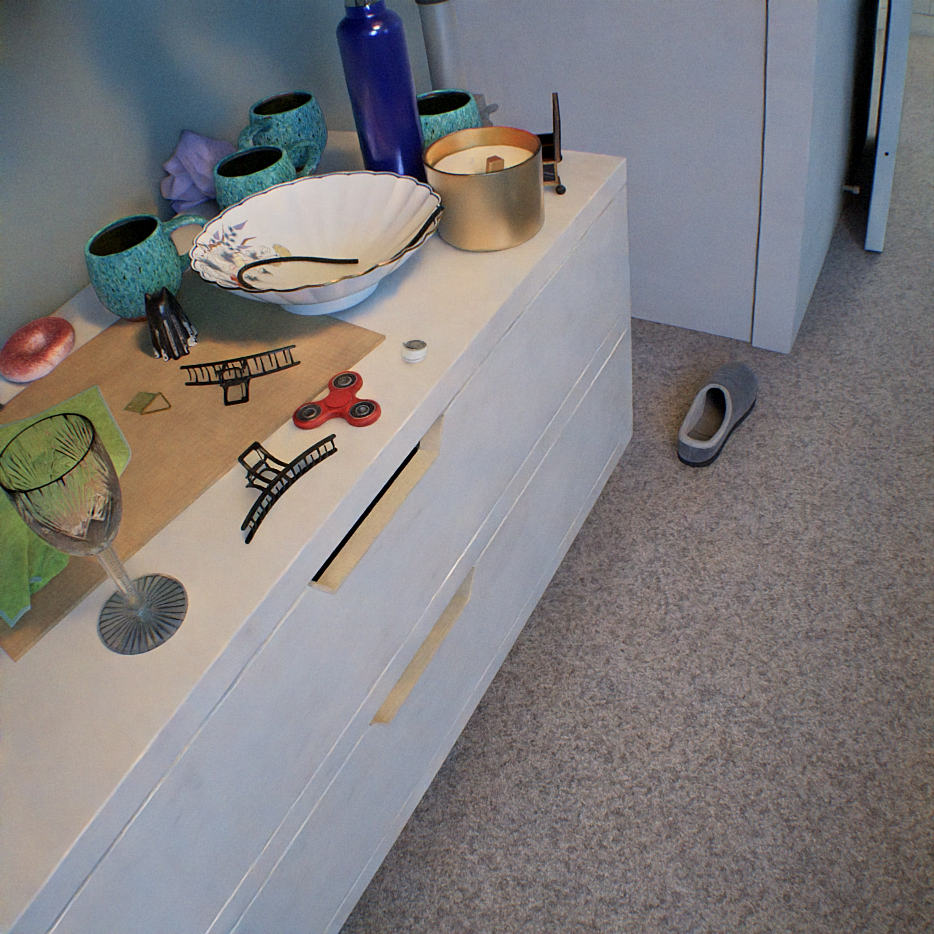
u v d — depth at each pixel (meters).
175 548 0.648
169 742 0.545
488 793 1.074
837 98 1.505
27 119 0.880
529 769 1.090
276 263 0.878
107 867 0.514
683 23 1.265
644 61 1.344
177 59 1.043
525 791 1.069
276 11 1.169
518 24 1.402
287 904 0.738
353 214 0.906
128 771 0.516
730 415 1.423
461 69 1.059
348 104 1.378
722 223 1.485
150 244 0.825
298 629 0.652
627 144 1.470
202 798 0.592
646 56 1.336
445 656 0.906
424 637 0.850
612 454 1.245
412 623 0.819
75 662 0.582
